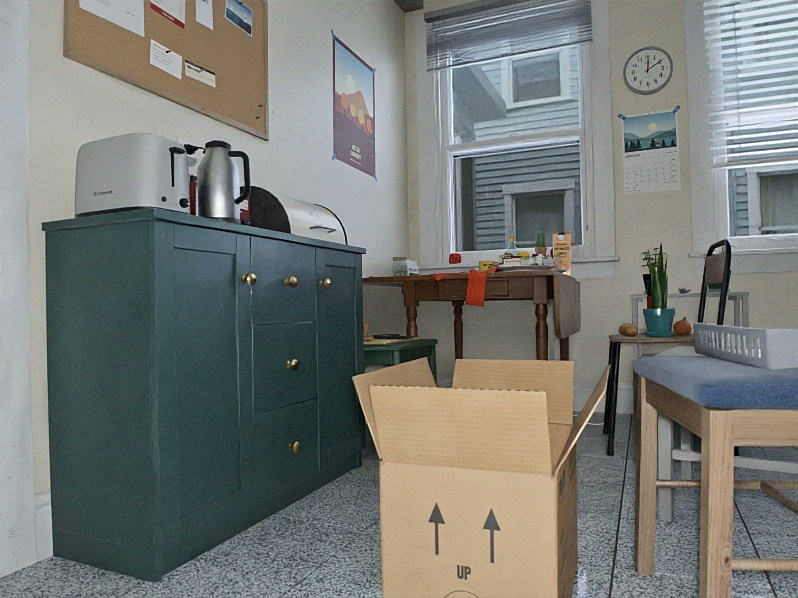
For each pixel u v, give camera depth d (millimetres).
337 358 1946
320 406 1824
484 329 3356
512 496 934
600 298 3096
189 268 1319
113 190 1293
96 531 1292
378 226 3145
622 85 3045
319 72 2595
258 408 1532
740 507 1596
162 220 1239
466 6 3305
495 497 944
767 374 840
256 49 2149
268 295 1584
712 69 2797
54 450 1349
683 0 2908
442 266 3390
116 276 1260
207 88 1901
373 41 3130
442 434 952
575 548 1240
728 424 816
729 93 2775
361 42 2994
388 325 3242
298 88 2433
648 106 2994
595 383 3102
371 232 3063
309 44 2520
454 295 2551
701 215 2878
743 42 2779
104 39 1528
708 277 2400
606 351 3084
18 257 1298
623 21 3040
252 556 1352
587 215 3147
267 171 2223
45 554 1340
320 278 1839
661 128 2966
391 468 1013
